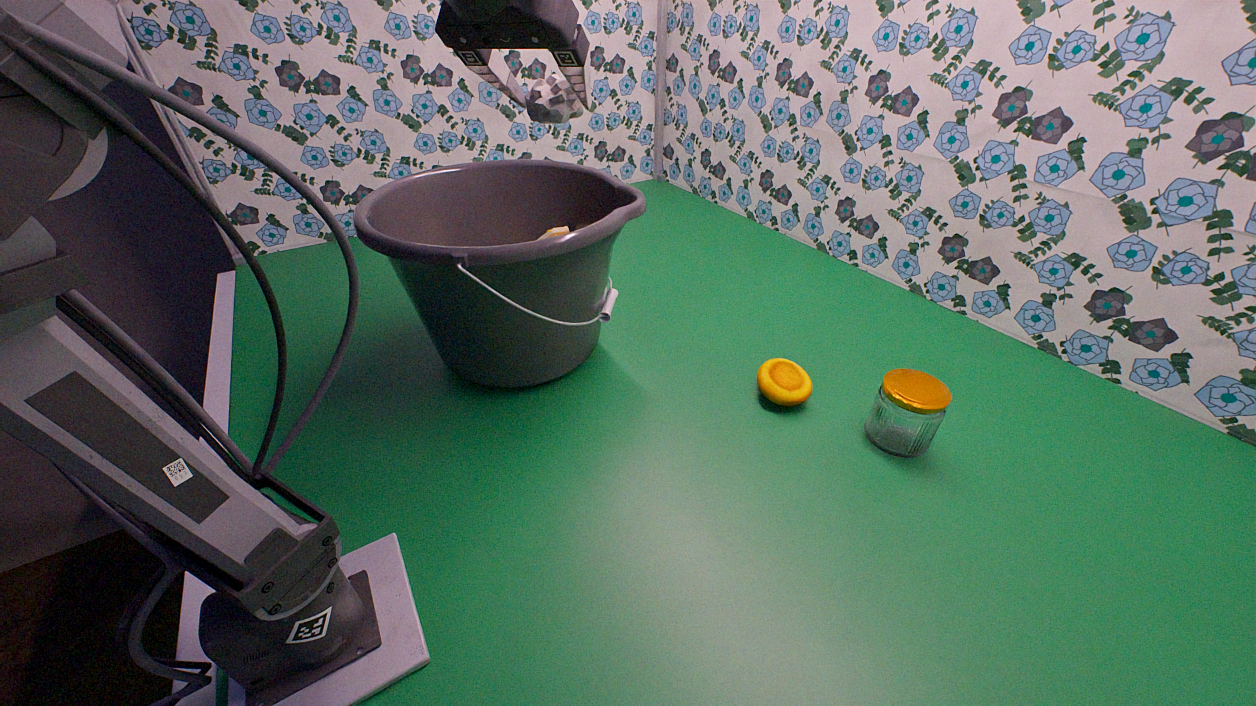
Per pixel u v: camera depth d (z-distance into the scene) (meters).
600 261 0.617
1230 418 0.621
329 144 1.010
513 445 0.605
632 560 0.482
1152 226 0.626
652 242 1.105
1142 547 0.497
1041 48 0.662
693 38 1.193
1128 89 0.605
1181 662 0.411
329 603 0.375
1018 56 0.685
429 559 0.482
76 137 0.189
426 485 0.555
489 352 0.617
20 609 1.325
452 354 0.643
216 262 1.315
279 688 0.380
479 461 0.584
